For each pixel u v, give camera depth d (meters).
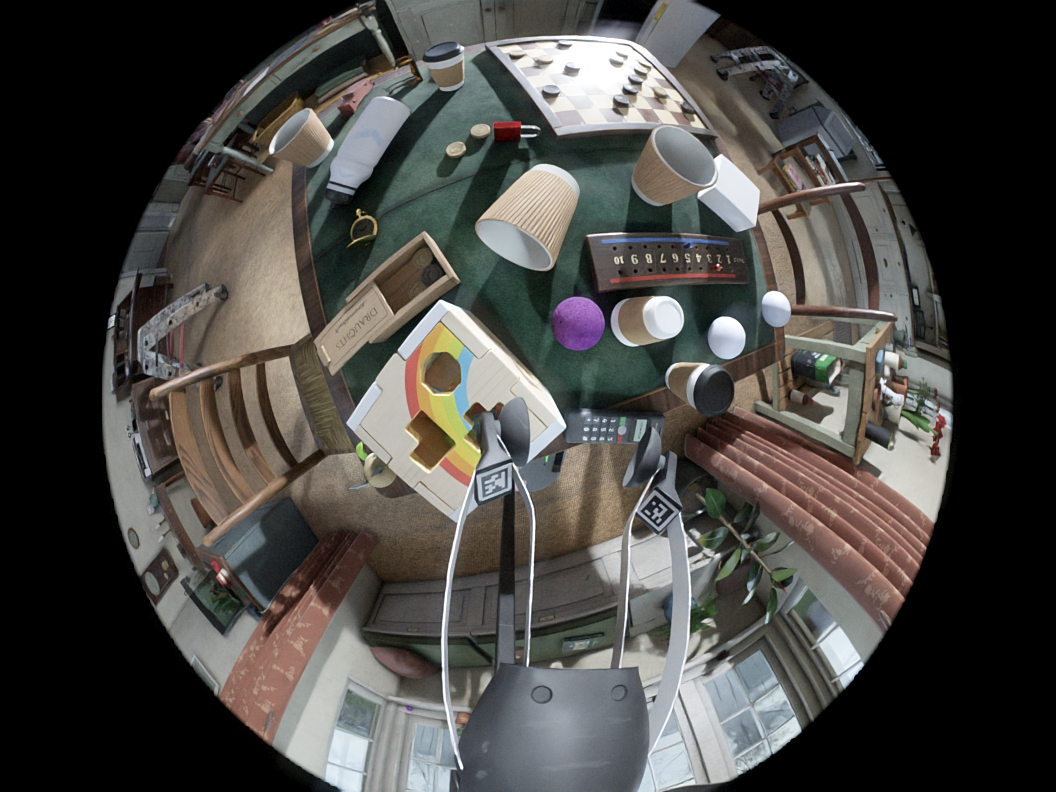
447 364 0.348
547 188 0.231
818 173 0.396
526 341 0.356
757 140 0.706
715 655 0.659
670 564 1.023
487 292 0.338
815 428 0.719
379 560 1.348
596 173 0.294
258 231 0.794
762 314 0.353
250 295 0.898
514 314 0.347
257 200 0.719
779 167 0.614
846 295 0.990
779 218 0.428
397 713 0.676
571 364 0.366
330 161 0.252
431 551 1.322
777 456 0.711
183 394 0.223
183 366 0.668
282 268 0.891
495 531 1.290
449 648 0.913
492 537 1.300
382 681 0.818
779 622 0.576
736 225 0.296
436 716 0.702
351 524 1.272
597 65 0.205
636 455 0.170
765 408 1.084
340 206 0.284
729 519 1.084
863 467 0.414
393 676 0.922
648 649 0.915
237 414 0.404
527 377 0.281
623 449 1.199
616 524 1.314
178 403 0.205
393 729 0.535
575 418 0.359
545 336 0.355
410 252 0.294
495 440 0.129
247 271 0.853
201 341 0.901
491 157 0.283
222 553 0.547
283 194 0.757
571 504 1.263
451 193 0.297
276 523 1.019
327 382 0.356
